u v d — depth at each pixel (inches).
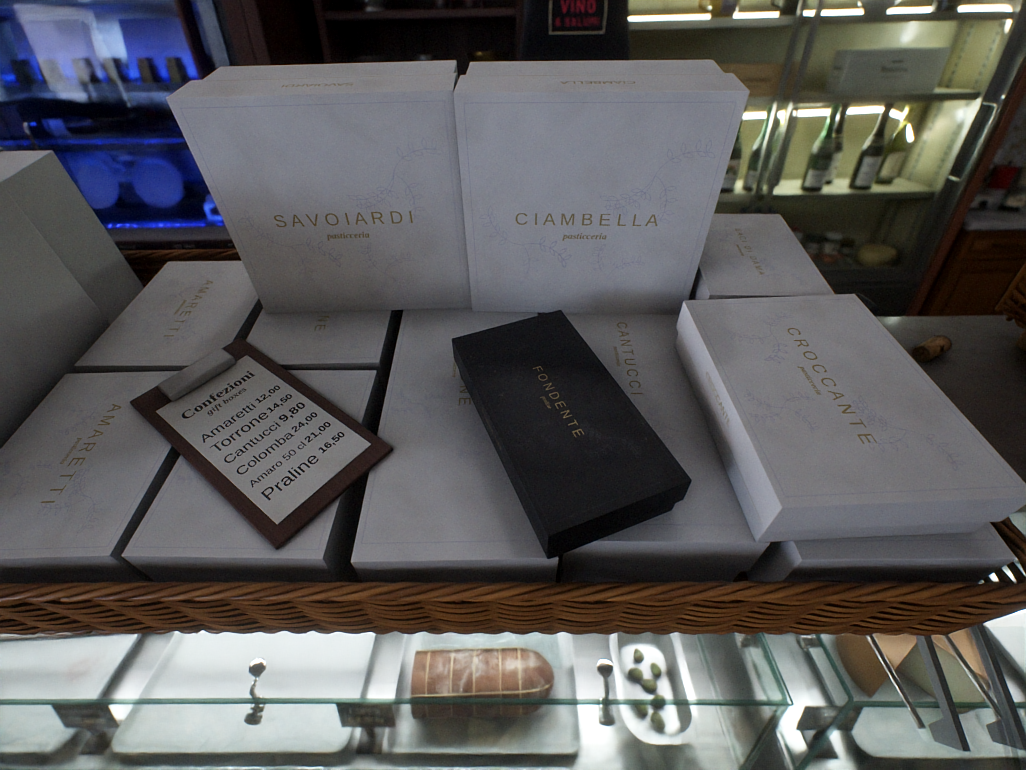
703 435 15.30
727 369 14.50
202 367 17.15
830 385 13.97
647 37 78.74
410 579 13.59
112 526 13.61
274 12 62.86
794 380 14.13
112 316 22.40
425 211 17.00
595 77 14.89
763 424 13.06
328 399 16.70
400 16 67.18
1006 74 70.21
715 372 14.58
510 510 13.68
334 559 13.66
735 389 13.94
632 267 17.97
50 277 17.74
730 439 13.81
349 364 17.99
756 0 76.00
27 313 16.90
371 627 14.88
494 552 12.85
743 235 20.05
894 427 12.89
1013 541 13.01
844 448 12.47
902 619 13.68
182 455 15.07
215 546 13.13
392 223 17.29
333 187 16.33
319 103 14.51
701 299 18.20
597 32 63.70
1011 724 16.34
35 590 12.60
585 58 65.26
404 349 18.35
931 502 11.46
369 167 15.88
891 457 12.25
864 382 14.02
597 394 14.46
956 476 11.84
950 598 12.07
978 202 84.21
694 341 16.05
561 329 16.51
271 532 13.20
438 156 15.67
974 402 22.49
